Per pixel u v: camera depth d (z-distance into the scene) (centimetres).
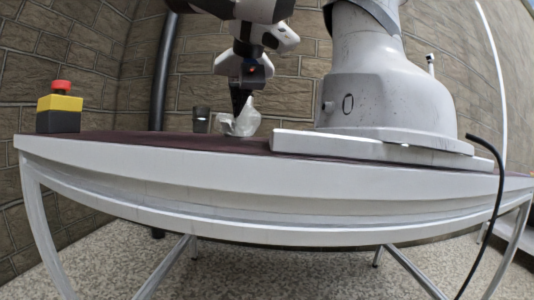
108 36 95.1
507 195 10.9
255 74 29.9
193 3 16.3
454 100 104.7
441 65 102.8
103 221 113.2
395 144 11.1
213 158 10.3
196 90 117.5
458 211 12.1
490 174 10.0
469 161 11.0
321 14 107.1
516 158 95.9
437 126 11.3
